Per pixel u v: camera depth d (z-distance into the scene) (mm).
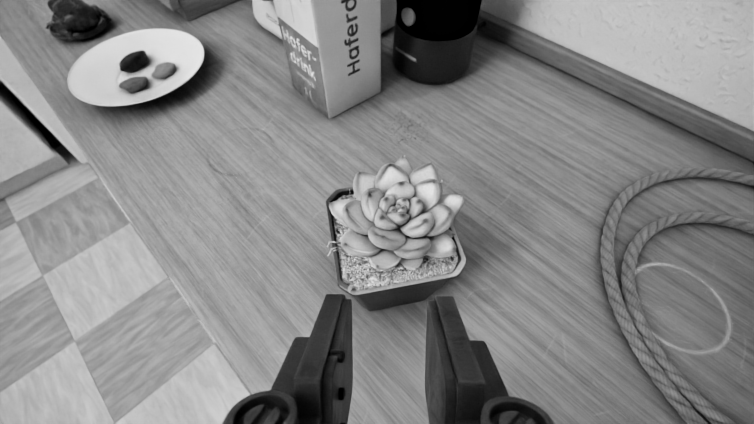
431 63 388
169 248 298
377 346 253
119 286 1249
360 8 317
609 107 388
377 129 373
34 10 514
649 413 228
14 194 1477
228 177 339
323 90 353
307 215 315
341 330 89
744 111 336
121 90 400
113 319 1185
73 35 460
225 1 510
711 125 348
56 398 1056
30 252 1326
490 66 431
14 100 1491
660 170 339
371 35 344
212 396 1055
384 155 353
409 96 402
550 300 270
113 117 387
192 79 422
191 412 1033
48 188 1492
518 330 258
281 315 266
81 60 413
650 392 235
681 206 316
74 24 452
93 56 420
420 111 388
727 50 320
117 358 1117
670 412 229
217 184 335
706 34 324
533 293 273
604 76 392
